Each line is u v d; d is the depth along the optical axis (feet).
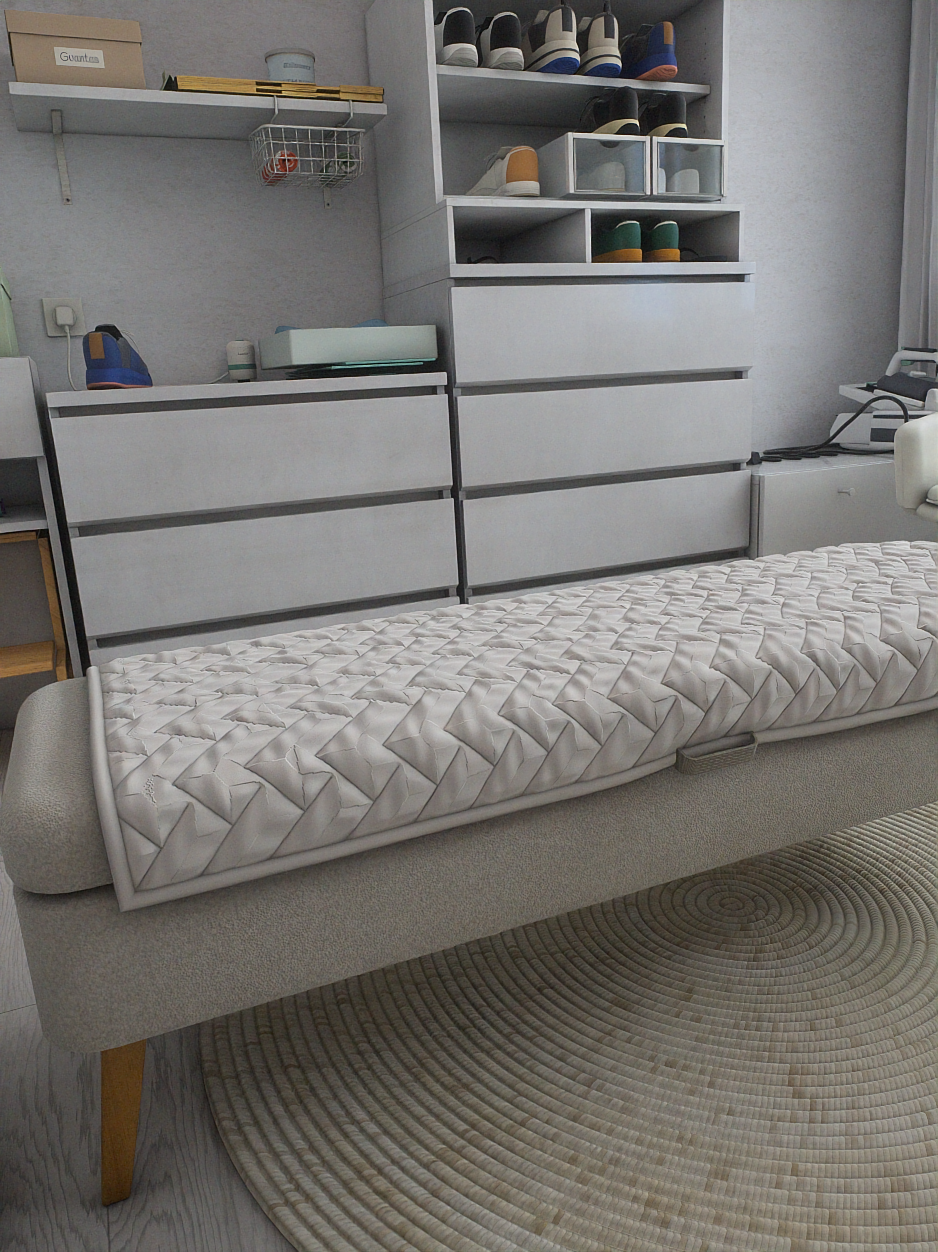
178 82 6.175
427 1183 2.959
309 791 2.680
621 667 3.218
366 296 7.842
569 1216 2.810
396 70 6.856
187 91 6.250
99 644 6.226
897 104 9.483
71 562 7.402
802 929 4.172
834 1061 3.394
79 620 7.520
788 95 8.976
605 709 3.051
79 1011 2.635
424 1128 3.190
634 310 7.041
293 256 7.547
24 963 4.285
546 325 6.792
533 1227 2.790
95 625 6.034
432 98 6.370
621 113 6.777
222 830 2.595
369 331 6.437
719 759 3.183
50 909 2.554
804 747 3.481
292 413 6.225
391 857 2.901
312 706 2.987
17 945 4.431
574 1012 3.713
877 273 9.848
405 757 2.804
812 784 3.540
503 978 3.945
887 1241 2.692
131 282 7.134
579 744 2.997
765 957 3.992
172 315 7.295
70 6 6.602
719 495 7.713
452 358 6.622
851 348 9.931
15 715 7.400
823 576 4.320
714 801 3.367
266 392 6.131
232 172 7.239
